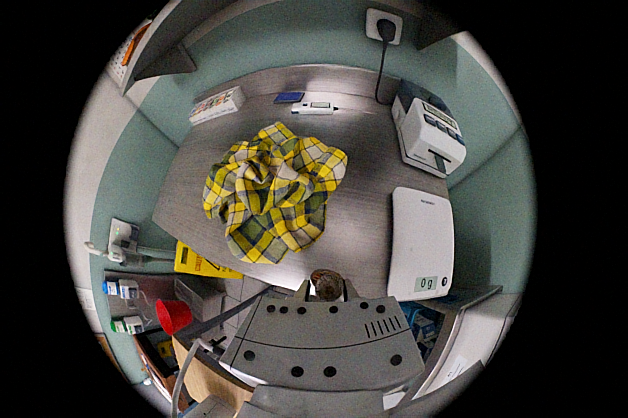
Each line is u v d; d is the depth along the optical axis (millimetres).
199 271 672
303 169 239
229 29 127
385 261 183
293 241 190
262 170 208
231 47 190
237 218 208
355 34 139
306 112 288
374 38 120
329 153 226
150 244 570
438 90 159
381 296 167
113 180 235
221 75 286
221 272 833
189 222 258
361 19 90
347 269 190
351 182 229
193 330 219
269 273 204
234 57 228
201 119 376
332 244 205
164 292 615
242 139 303
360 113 279
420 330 214
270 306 76
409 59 136
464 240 354
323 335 54
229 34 144
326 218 218
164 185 328
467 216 352
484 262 174
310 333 57
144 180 493
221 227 240
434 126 129
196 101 359
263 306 78
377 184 221
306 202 217
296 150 197
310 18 119
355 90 292
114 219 257
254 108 343
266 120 312
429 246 158
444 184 196
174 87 267
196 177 295
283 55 237
